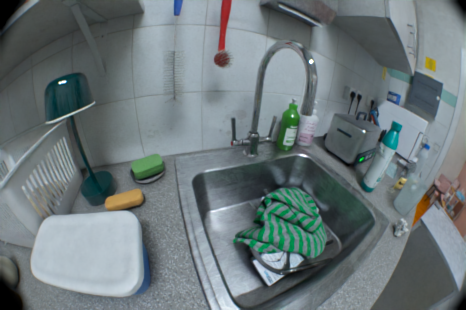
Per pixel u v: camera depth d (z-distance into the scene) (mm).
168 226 265
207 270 201
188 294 161
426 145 358
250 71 445
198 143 509
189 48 340
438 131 496
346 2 275
